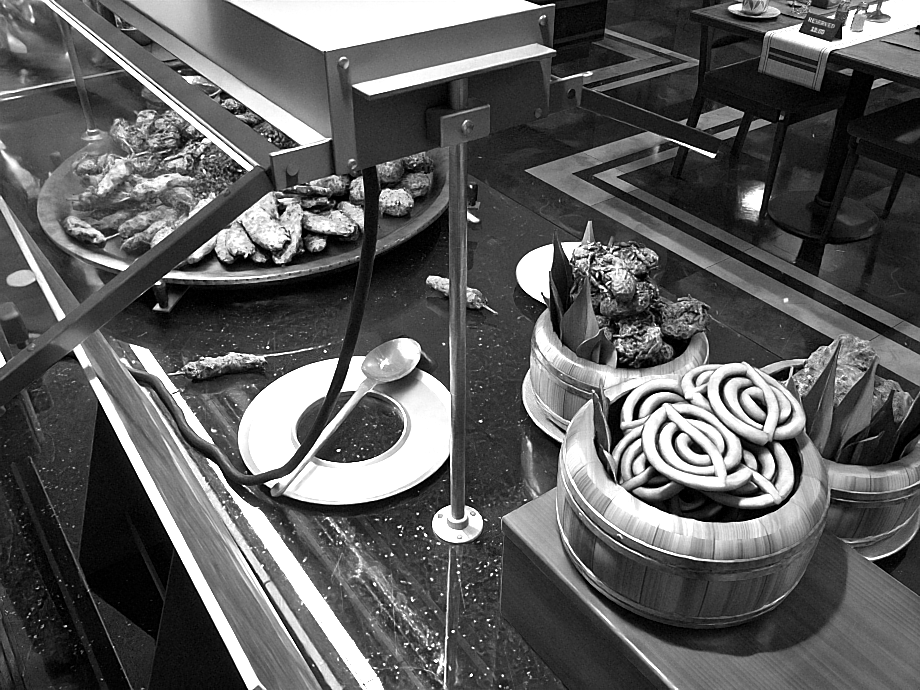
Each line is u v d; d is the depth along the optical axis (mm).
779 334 2661
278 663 474
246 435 883
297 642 689
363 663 674
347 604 719
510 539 642
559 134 3968
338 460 861
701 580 520
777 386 596
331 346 1019
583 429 588
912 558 760
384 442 882
